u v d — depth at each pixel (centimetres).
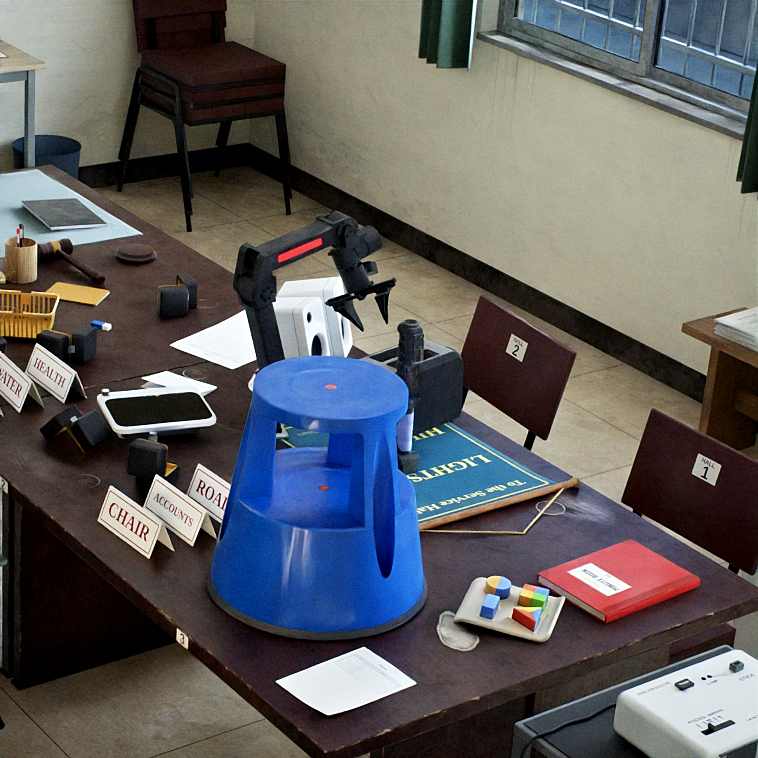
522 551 415.9
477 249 759.1
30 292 524.8
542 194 723.3
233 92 785.2
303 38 823.8
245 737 478.1
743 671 351.5
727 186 650.0
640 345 696.1
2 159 801.6
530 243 733.8
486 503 432.3
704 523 454.2
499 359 516.3
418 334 431.6
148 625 506.6
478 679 369.7
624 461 631.9
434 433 464.6
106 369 483.8
